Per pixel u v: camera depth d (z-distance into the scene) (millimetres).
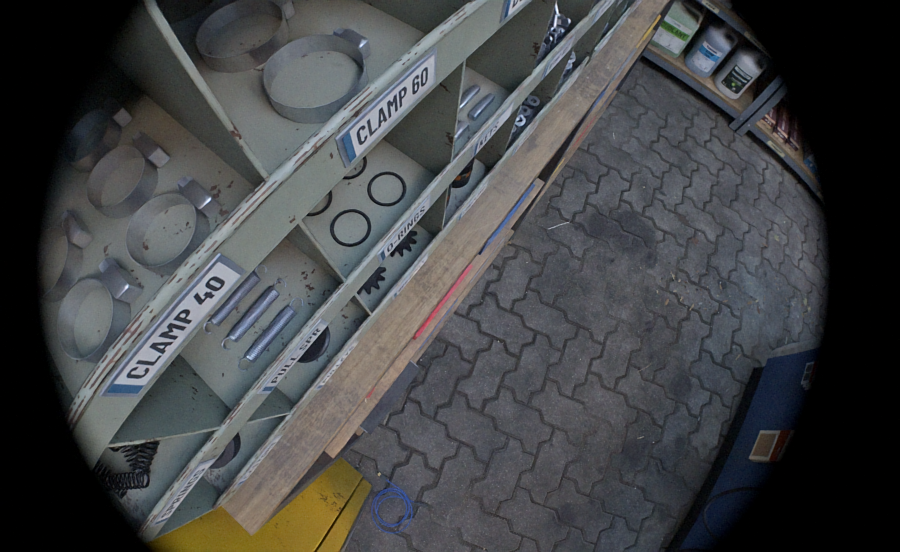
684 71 1504
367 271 306
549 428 1108
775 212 1402
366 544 984
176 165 179
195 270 128
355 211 337
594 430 1110
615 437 1102
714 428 1111
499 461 1074
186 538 351
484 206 521
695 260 1311
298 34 212
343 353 413
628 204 1385
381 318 464
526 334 1202
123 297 147
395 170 356
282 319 294
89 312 152
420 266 474
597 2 438
